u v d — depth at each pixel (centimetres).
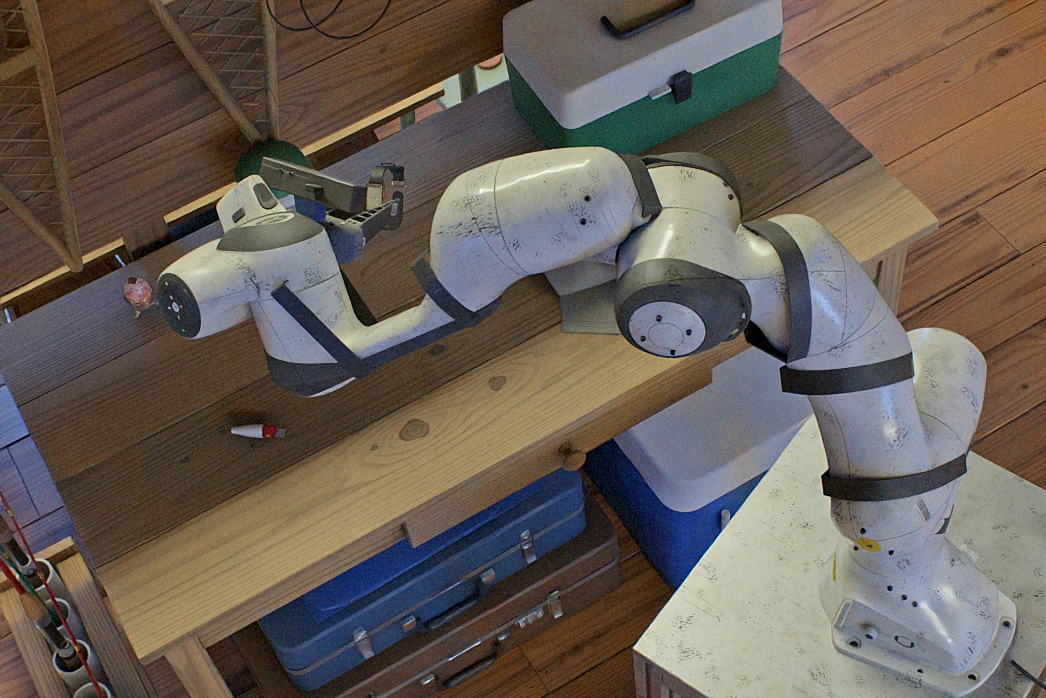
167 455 211.9
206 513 206.2
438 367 215.8
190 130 220.4
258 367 218.7
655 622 189.8
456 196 147.9
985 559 190.4
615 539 264.5
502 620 262.7
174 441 213.0
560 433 209.5
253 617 208.3
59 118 201.3
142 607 199.3
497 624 262.8
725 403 253.0
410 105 249.1
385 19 224.6
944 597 177.7
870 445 153.4
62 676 253.1
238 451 211.1
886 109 334.4
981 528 192.8
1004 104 332.2
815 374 150.2
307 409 213.9
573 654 271.2
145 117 214.7
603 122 224.3
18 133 205.8
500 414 210.5
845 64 342.8
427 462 207.4
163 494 208.4
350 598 244.6
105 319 226.0
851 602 180.0
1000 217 315.5
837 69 342.2
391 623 251.1
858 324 147.5
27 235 218.5
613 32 222.1
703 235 144.3
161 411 216.0
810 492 197.8
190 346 221.8
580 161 144.0
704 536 258.6
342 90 229.9
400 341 155.9
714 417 251.7
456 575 251.6
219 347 221.2
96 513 207.8
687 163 150.7
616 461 264.2
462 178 149.2
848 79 340.3
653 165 150.8
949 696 181.2
